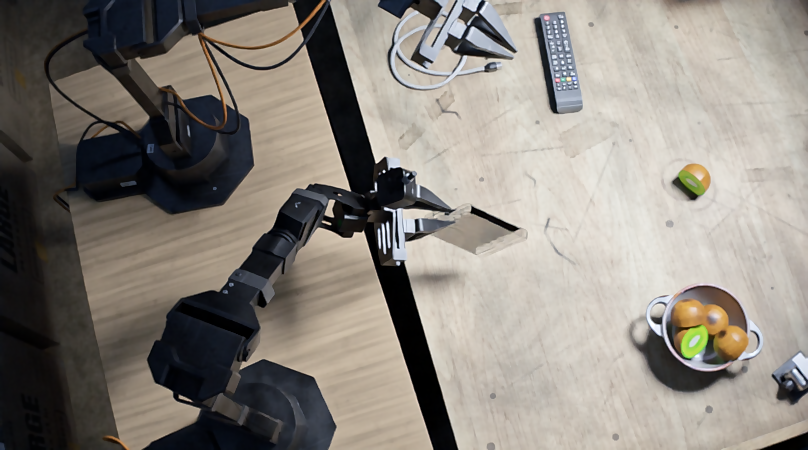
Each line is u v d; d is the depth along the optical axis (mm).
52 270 2481
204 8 1145
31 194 2499
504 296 1498
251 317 1052
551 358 1463
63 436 2244
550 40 1605
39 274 2400
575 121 1581
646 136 1564
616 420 1426
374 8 1673
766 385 1424
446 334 1486
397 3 1135
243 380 1441
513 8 1655
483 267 1515
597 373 1451
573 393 1444
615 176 1546
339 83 2590
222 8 1141
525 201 1544
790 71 1584
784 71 1585
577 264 1506
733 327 1383
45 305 2382
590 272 1500
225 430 1346
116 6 1154
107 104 1614
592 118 1580
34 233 2446
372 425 1416
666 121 1570
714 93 1580
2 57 2522
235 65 1618
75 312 2441
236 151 1558
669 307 1416
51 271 2481
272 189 1543
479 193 1553
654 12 1635
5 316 2105
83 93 1625
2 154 2351
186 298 1060
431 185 1563
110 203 1556
